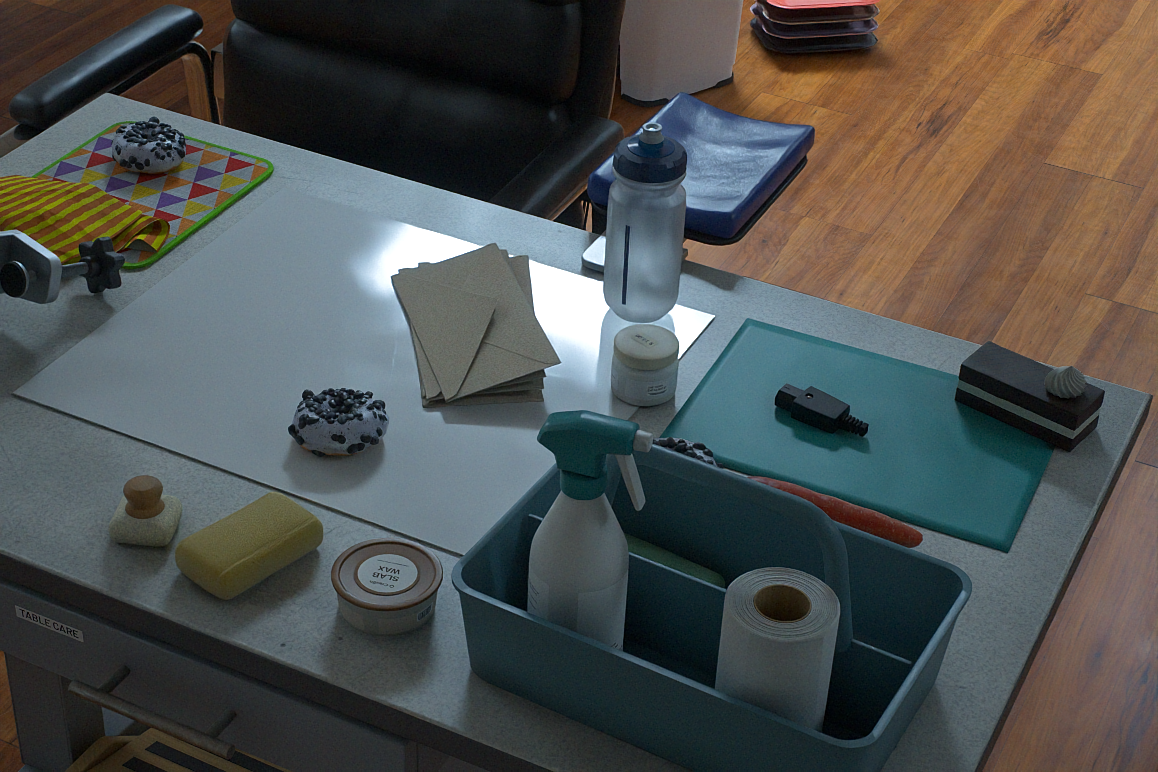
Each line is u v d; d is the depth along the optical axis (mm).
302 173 2156
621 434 1386
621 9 2446
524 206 2219
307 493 1699
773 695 1386
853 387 1865
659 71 3905
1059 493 1747
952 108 3995
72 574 1604
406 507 1689
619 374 1815
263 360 1859
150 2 4245
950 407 1845
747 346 1914
